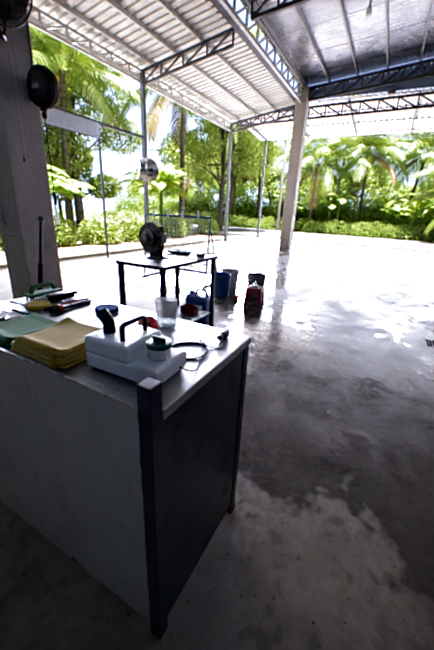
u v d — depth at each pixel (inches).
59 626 38.31
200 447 36.48
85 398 29.72
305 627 39.40
